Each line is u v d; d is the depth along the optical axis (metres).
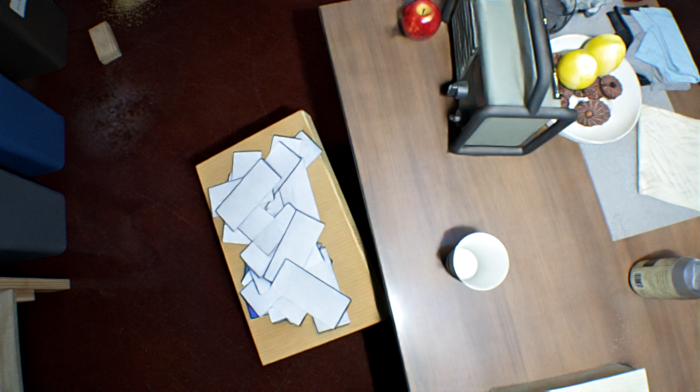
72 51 1.558
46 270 1.343
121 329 1.298
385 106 0.685
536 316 0.602
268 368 1.271
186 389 1.254
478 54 0.554
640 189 0.637
